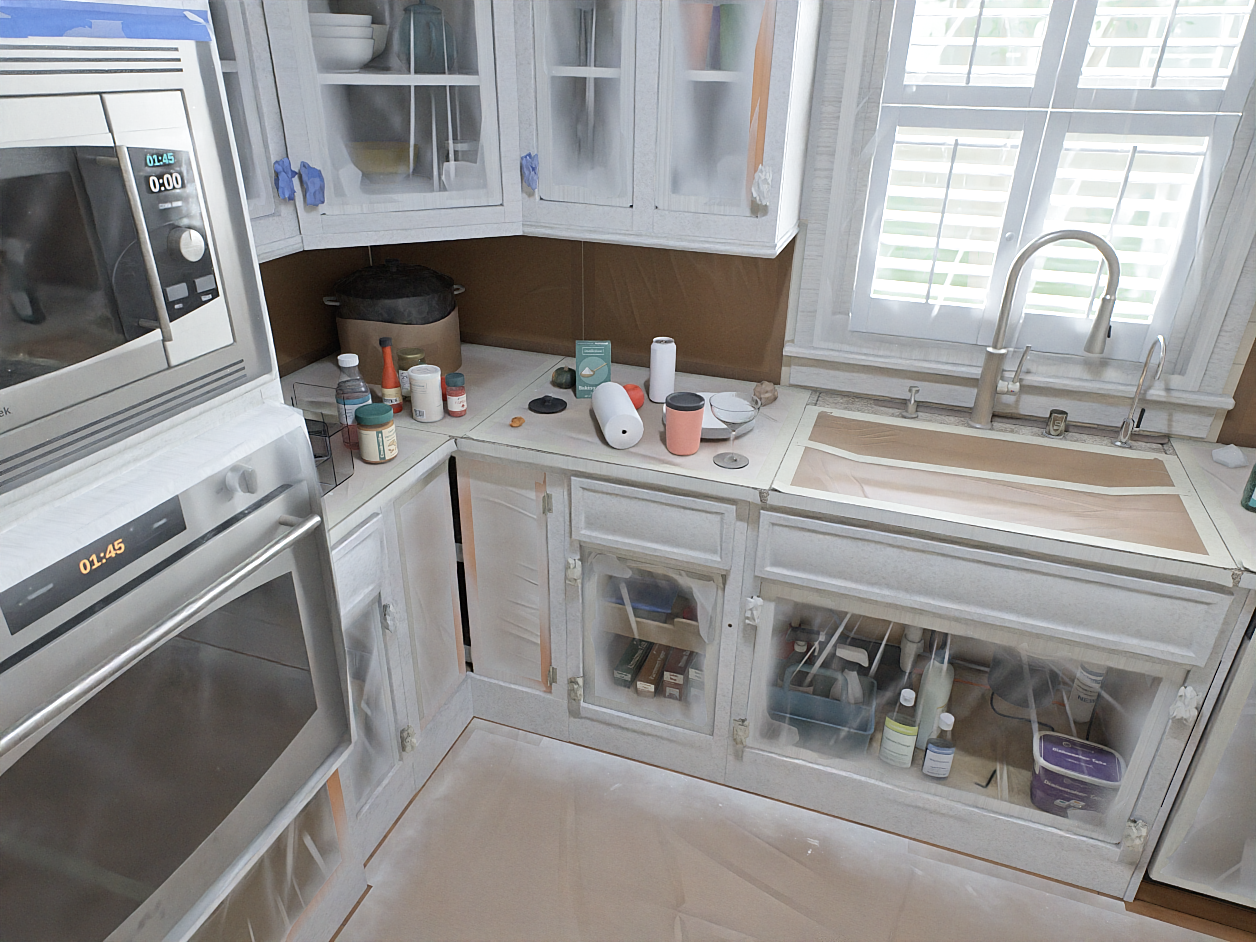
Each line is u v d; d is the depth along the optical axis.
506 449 1.997
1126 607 1.676
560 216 2.043
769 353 2.350
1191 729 1.763
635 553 2.040
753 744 2.185
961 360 2.178
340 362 1.868
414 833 2.111
